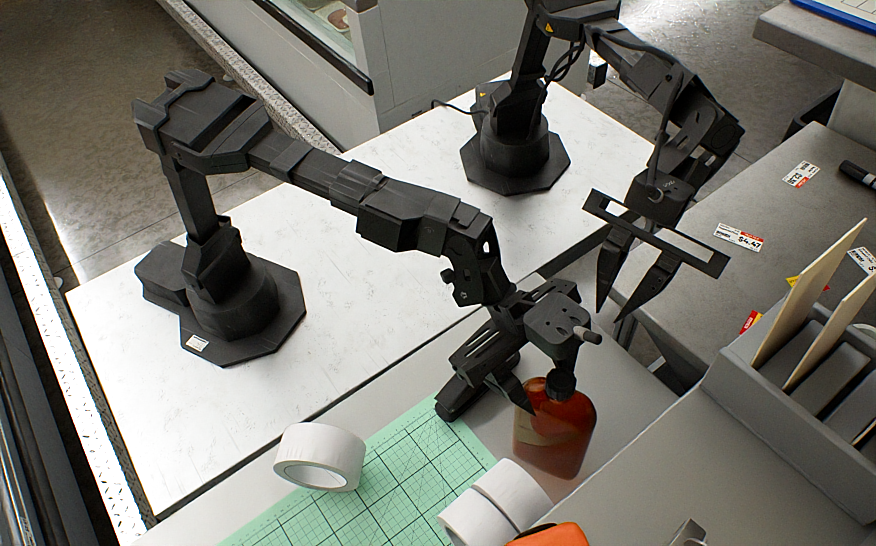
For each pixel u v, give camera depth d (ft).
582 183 3.623
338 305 3.170
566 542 0.949
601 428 2.610
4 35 11.124
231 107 2.002
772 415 1.438
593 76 8.123
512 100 3.321
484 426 2.654
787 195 3.134
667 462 1.510
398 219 1.738
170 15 11.168
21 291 7.098
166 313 3.212
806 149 3.345
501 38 6.559
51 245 7.552
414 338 3.011
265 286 2.981
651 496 1.460
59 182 8.322
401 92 6.166
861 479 1.304
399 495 2.477
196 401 2.866
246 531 2.424
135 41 10.647
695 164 1.838
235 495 2.529
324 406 2.809
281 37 7.312
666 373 5.055
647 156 3.738
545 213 3.488
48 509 4.233
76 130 9.070
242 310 2.897
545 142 3.571
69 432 5.892
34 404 5.371
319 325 3.098
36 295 6.132
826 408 1.548
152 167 8.386
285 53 7.511
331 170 1.904
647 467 1.506
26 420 4.801
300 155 1.917
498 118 3.439
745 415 1.524
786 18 1.559
